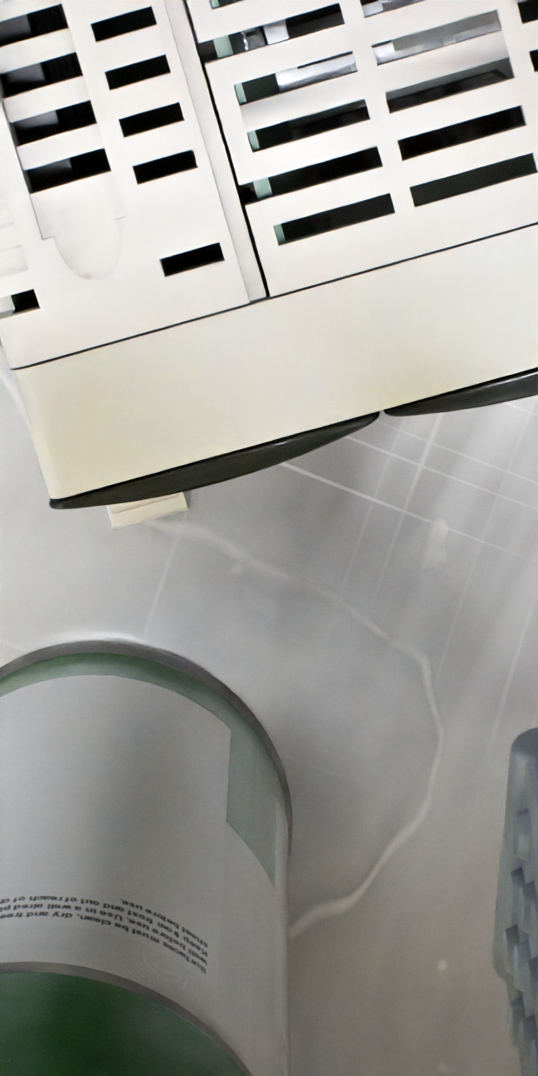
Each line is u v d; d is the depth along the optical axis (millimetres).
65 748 384
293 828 442
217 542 428
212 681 432
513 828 150
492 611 431
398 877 445
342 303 264
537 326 264
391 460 424
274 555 429
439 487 426
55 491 270
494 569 429
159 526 428
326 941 448
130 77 301
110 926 325
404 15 256
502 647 433
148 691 414
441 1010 452
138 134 259
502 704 436
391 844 443
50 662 427
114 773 376
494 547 428
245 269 264
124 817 361
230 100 258
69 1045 291
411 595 431
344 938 448
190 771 389
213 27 256
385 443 424
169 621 432
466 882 445
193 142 259
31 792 368
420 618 432
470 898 446
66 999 302
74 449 268
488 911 446
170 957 324
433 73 257
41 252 262
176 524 428
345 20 256
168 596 431
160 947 325
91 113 331
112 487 269
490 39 256
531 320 264
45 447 268
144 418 267
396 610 431
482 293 263
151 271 263
